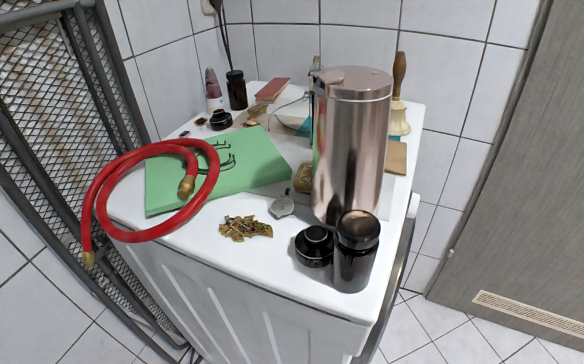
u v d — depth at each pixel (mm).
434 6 558
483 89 618
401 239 586
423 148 788
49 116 425
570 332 852
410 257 1076
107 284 615
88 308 599
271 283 328
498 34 532
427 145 777
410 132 576
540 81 525
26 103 387
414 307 1137
